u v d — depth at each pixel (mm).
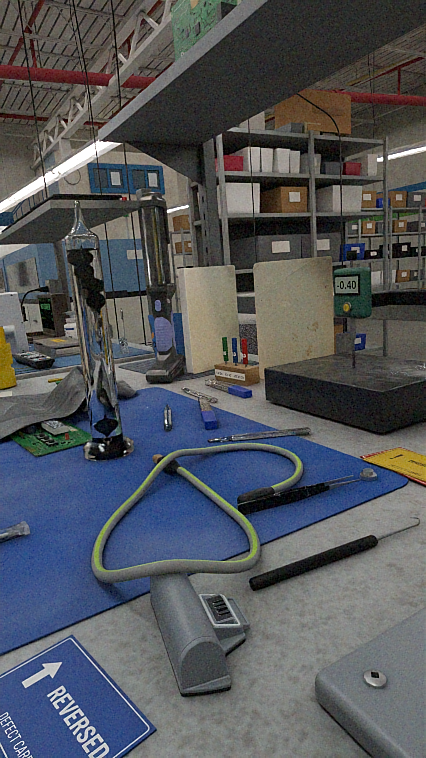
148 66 10813
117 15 8662
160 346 965
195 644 236
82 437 637
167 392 863
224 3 723
